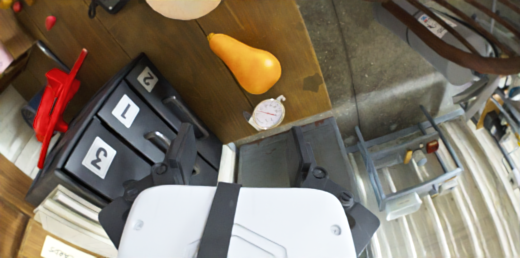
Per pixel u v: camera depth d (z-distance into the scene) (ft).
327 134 4.375
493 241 2.150
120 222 0.297
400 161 4.367
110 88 0.737
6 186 0.860
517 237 1.752
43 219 0.544
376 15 2.727
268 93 1.226
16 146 1.057
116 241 0.269
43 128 0.849
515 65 0.607
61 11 0.713
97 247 0.772
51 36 0.806
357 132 4.731
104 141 0.653
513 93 1.936
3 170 0.863
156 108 0.975
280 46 1.002
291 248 0.229
